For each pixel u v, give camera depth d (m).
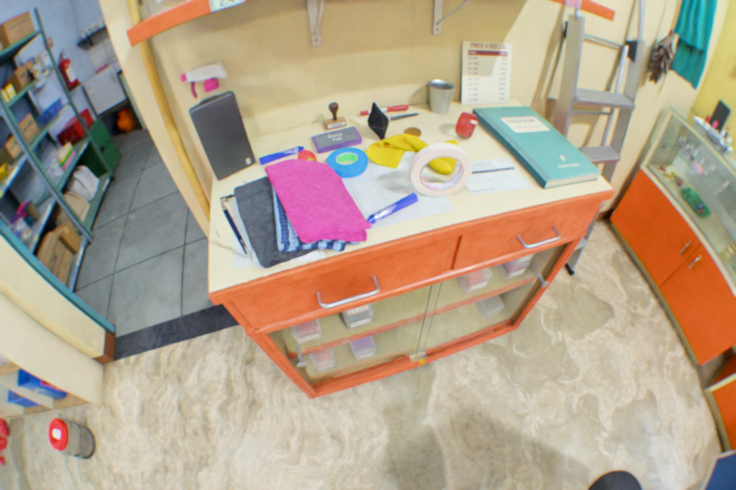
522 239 0.662
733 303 0.875
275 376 1.307
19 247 0.713
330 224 0.495
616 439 1.076
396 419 1.210
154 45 0.431
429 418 1.207
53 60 1.028
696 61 0.618
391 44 0.640
